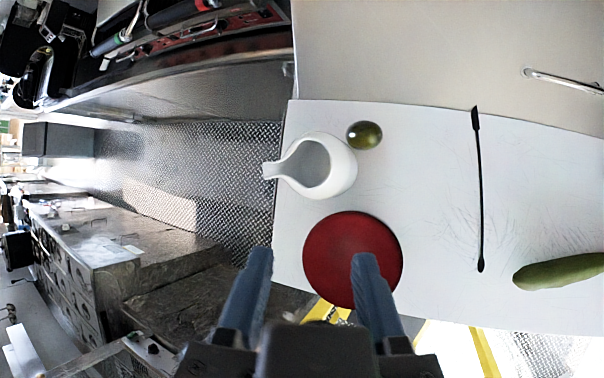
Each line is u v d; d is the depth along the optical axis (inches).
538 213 10.09
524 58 8.80
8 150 157.52
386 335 3.23
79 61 32.93
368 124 11.20
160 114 62.62
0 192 73.94
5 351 24.50
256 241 61.97
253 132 60.71
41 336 33.33
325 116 13.59
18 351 23.81
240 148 62.22
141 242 50.70
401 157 12.38
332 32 11.58
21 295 41.41
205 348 2.50
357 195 13.24
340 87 13.05
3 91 28.64
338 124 13.37
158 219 75.17
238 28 18.72
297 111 14.13
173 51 22.95
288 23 17.46
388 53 11.24
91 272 30.08
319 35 11.88
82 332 35.80
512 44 8.73
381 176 12.77
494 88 10.14
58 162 113.62
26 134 63.29
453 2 8.83
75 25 25.96
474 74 10.21
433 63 10.71
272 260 5.09
